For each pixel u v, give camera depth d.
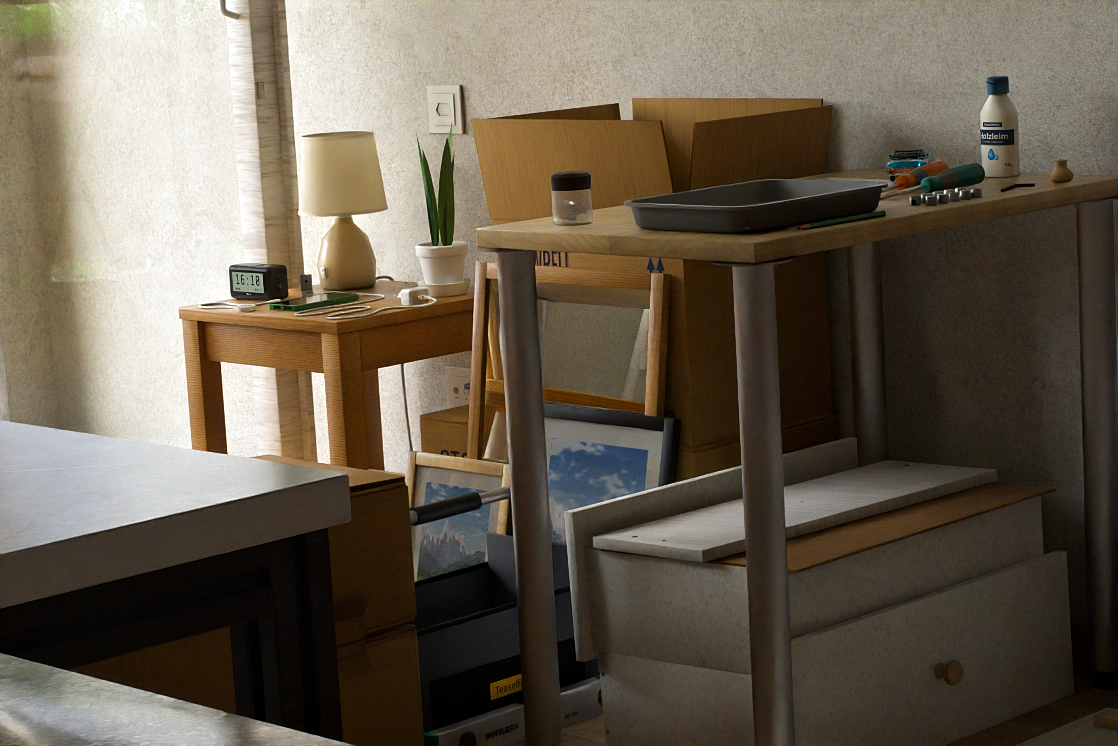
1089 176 3.775
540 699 3.627
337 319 4.399
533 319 3.557
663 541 3.560
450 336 4.563
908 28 4.043
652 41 4.413
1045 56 3.878
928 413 4.124
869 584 3.549
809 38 4.180
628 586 3.609
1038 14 3.876
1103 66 3.812
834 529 3.627
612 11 4.466
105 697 0.713
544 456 3.591
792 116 4.065
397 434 5.010
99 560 1.484
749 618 3.331
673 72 4.390
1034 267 3.946
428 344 4.529
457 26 4.734
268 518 1.565
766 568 3.302
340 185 4.705
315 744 0.660
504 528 4.178
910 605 3.570
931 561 3.639
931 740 3.611
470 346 4.596
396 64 4.861
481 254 4.777
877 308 4.057
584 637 3.664
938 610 3.612
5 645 1.469
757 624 3.318
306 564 1.604
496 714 3.721
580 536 3.652
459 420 4.349
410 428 4.981
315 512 1.589
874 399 4.073
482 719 3.701
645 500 3.738
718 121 3.950
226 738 0.669
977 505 3.710
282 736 0.668
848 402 4.233
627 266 4.045
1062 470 3.964
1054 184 3.693
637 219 3.418
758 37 4.252
